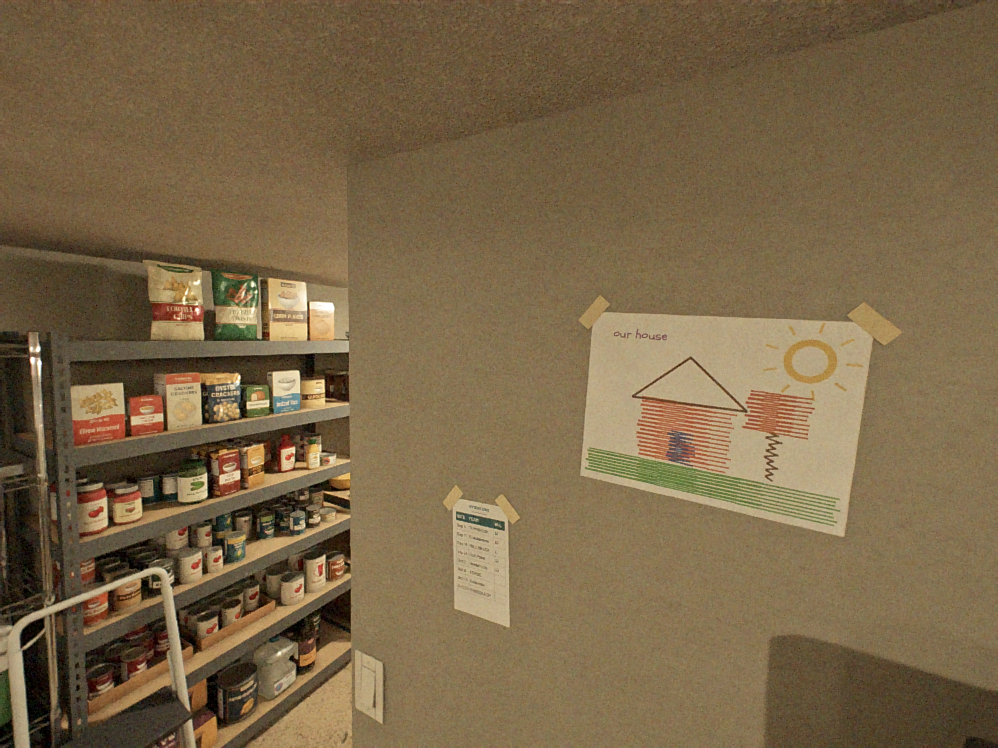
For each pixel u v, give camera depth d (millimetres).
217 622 1930
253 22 417
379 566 788
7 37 448
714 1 383
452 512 700
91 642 1480
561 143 576
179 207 1050
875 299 428
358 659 822
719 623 514
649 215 527
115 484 1630
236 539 1918
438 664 732
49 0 396
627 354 547
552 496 611
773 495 478
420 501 732
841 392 444
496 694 677
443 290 684
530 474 626
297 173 811
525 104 556
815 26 412
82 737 1456
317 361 2734
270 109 579
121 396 1554
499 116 587
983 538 401
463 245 661
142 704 1586
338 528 2346
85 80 521
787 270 462
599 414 569
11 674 1291
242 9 401
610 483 569
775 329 468
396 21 412
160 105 575
